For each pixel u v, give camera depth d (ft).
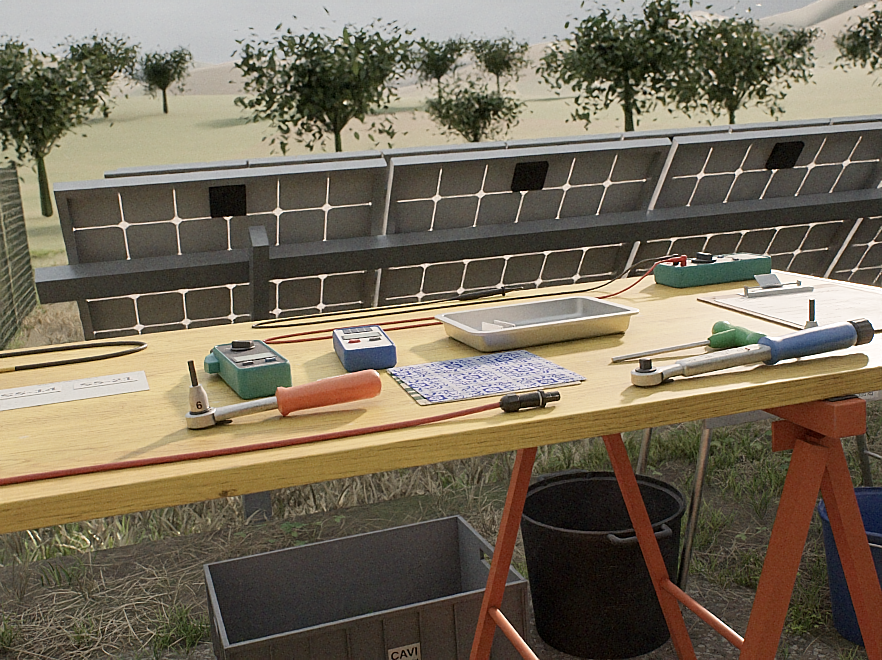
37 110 122.925
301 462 2.840
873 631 3.751
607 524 7.610
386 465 2.918
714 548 8.385
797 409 3.503
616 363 3.698
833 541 6.675
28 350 4.701
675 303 4.859
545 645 6.976
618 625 6.646
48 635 7.583
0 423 3.447
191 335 4.907
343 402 3.301
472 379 3.576
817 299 4.635
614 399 3.206
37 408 3.626
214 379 3.898
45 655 7.344
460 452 2.981
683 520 8.850
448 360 3.914
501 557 5.715
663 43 149.293
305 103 139.930
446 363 3.863
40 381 4.085
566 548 6.576
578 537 6.482
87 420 3.405
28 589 8.522
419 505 9.857
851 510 3.625
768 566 3.508
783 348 3.465
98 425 3.329
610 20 156.468
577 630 6.726
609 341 4.091
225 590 7.073
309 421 3.197
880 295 4.626
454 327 4.161
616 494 7.560
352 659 6.106
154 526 16.617
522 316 4.561
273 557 7.152
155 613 7.902
